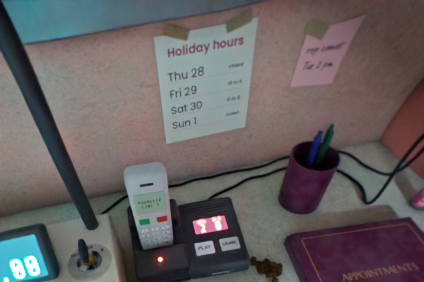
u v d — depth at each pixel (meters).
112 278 0.353
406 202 0.494
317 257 0.419
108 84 0.400
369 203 0.476
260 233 0.480
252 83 0.442
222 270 0.426
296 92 0.468
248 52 0.402
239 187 0.543
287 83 0.452
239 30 0.377
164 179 0.334
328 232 0.442
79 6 0.296
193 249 0.434
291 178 0.454
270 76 0.438
